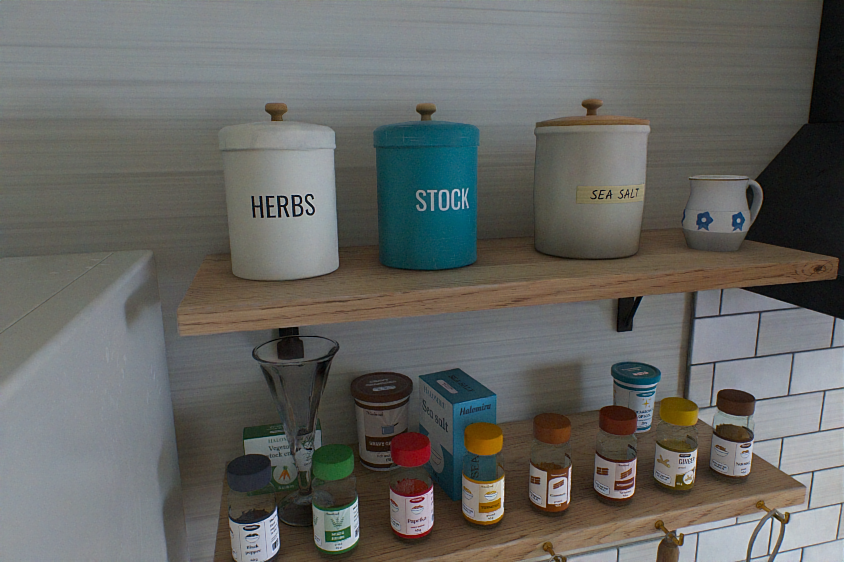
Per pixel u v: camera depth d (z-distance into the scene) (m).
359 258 0.664
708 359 0.918
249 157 0.534
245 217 0.549
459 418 0.651
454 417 0.648
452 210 0.587
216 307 0.477
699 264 0.608
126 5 0.633
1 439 0.260
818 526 1.059
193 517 0.770
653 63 0.803
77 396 0.359
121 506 0.436
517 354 0.843
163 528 0.572
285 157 0.535
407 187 0.580
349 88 0.709
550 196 0.643
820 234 0.723
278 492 0.692
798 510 1.038
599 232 0.627
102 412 0.406
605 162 0.611
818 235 0.724
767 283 0.614
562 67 0.772
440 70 0.732
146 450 0.525
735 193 0.660
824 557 1.079
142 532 0.491
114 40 0.637
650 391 0.804
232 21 0.662
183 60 0.658
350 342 0.776
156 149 0.670
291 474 0.692
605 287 0.565
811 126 0.868
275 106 0.564
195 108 0.671
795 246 0.739
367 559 0.578
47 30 0.620
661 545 0.628
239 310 0.481
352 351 0.779
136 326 0.521
